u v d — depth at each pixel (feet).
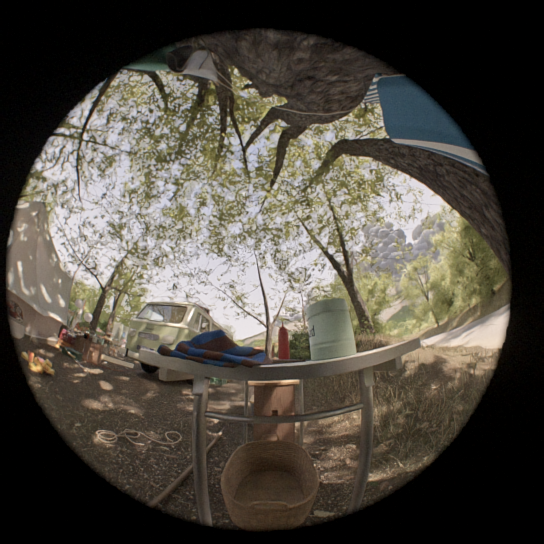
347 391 3.814
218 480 0.805
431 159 1.074
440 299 21.411
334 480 0.614
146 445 1.138
